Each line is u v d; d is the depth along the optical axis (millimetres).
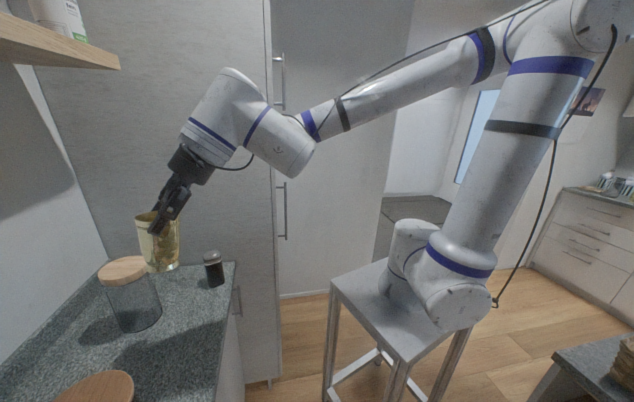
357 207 1734
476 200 500
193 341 591
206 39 621
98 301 700
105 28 570
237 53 648
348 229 1797
